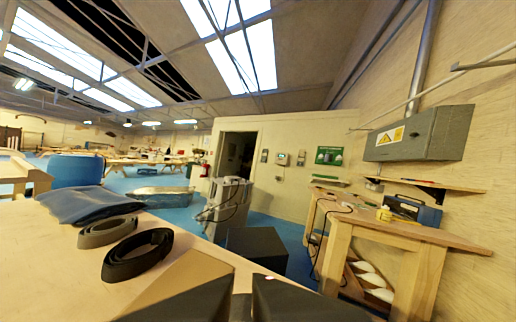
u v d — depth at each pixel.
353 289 0.613
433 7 0.665
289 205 1.583
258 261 0.603
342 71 2.315
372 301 0.558
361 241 0.929
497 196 0.379
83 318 0.155
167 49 2.822
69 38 2.803
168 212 1.467
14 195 1.240
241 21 1.964
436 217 0.484
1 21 2.864
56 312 0.158
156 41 2.684
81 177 1.809
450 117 0.488
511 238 0.343
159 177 3.386
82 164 1.798
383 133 0.771
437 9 0.655
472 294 0.389
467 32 0.533
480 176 0.420
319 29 2.011
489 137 0.417
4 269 0.202
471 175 0.440
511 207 0.352
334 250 0.556
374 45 1.311
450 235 0.435
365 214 0.562
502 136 0.391
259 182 1.764
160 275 0.215
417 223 0.494
